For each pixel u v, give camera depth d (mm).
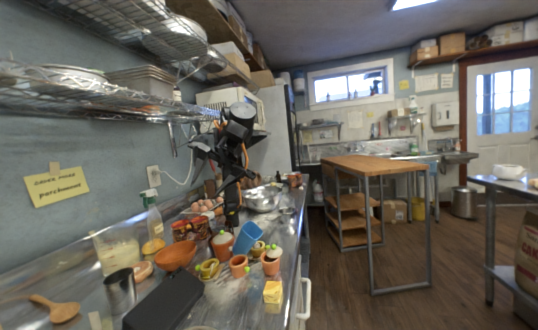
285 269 530
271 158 1982
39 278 530
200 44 951
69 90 480
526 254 1007
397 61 2665
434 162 2151
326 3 1602
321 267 1753
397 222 2412
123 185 820
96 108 698
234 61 1389
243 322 386
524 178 1092
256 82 1999
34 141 570
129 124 868
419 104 2669
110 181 770
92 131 721
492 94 2493
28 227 546
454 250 1806
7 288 476
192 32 818
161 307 389
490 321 1144
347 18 1843
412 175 2794
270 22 1787
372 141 2811
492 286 1212
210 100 1239
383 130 2804
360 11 1755
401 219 2394
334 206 2007
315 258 1890
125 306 441
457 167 2664
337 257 1872
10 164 522
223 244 577
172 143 1114
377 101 2765
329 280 1588
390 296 1381
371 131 2835
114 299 429
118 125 819
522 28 2157
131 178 858
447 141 2628
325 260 1845
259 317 394
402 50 2637
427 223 1382
